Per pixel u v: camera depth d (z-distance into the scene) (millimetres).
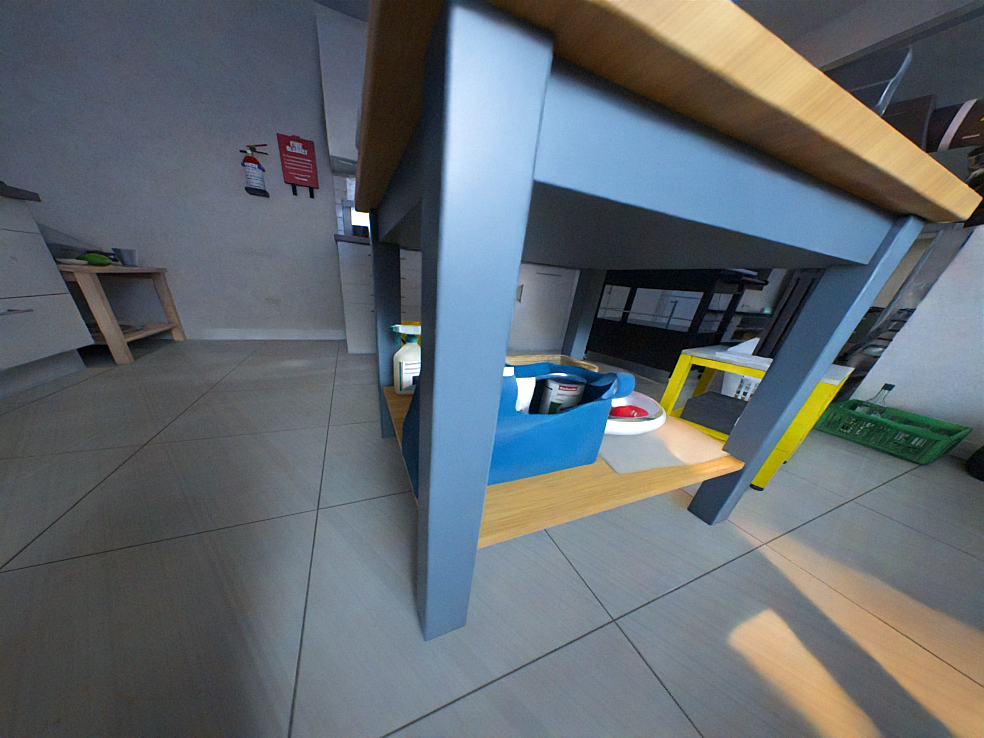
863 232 441
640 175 264
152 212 1743
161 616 466
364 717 379
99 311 1384
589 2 163
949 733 409
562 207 301
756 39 205
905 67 274
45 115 1465
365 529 656
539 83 192
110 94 1509
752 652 485
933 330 1290
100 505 660
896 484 1009
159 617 464
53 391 1160
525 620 504
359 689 404
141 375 1383
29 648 416
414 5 174
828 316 533
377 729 370
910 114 646
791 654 487
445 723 379
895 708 430
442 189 199
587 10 168
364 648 448
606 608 534
